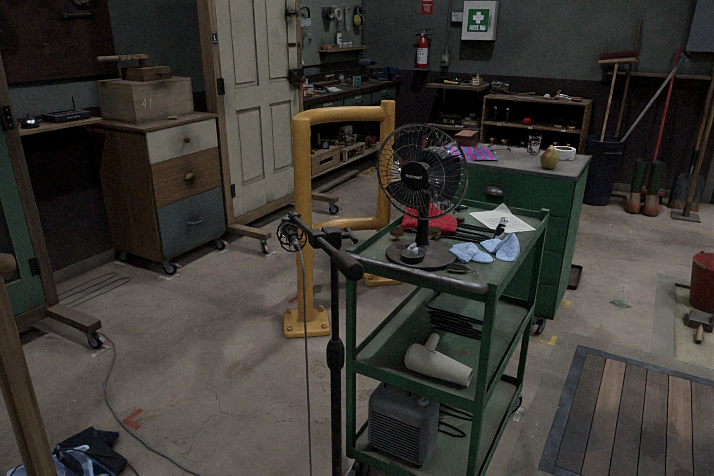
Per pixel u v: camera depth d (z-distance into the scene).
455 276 1.465
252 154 3.780
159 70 3.126
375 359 1.706
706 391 2.331
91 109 3.176
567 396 2.291
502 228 1.691
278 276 3.321
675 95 4.558
